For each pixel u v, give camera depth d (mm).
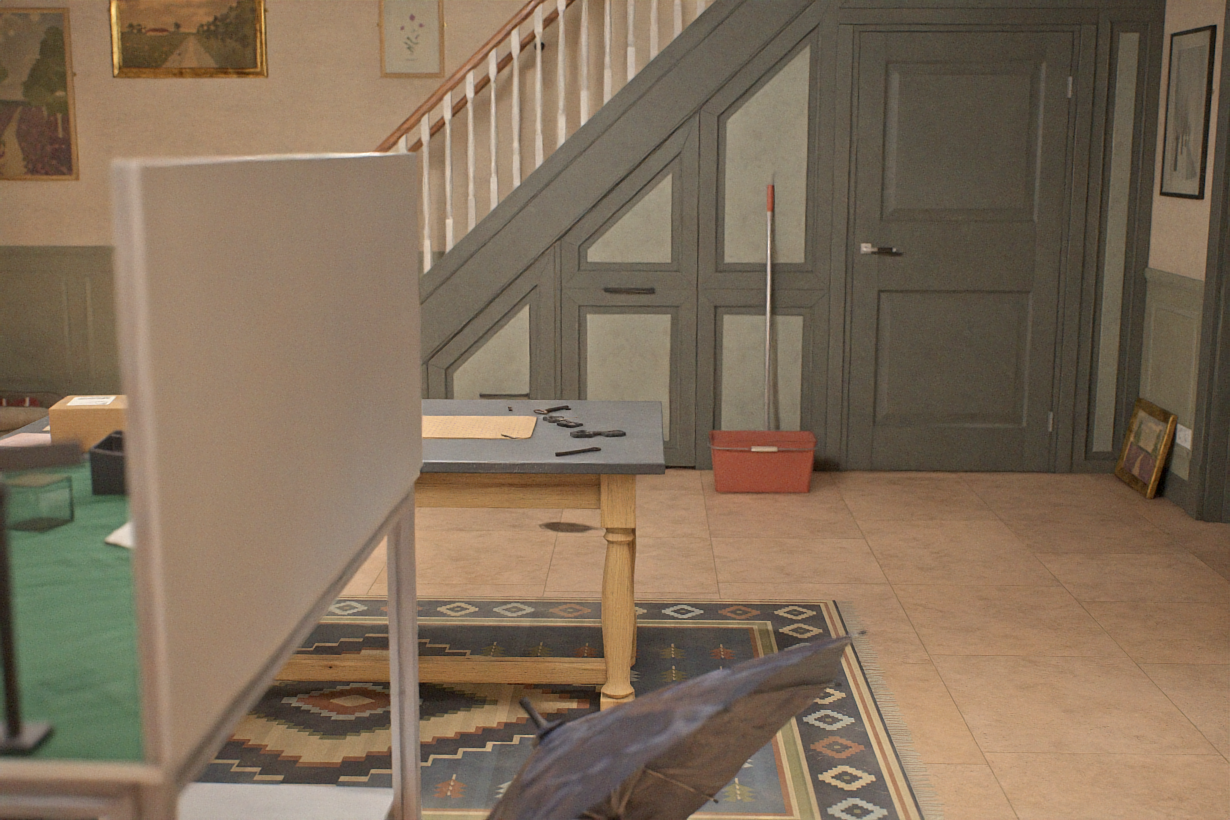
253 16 7671
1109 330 6766
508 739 3782
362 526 2330
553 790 2149
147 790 1494
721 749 2796
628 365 6857
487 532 5815
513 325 6838
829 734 3818
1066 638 4582
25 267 7959
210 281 1580
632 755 2070
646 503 6290
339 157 2148
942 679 4230
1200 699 4080
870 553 5529
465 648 4463
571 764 2211
